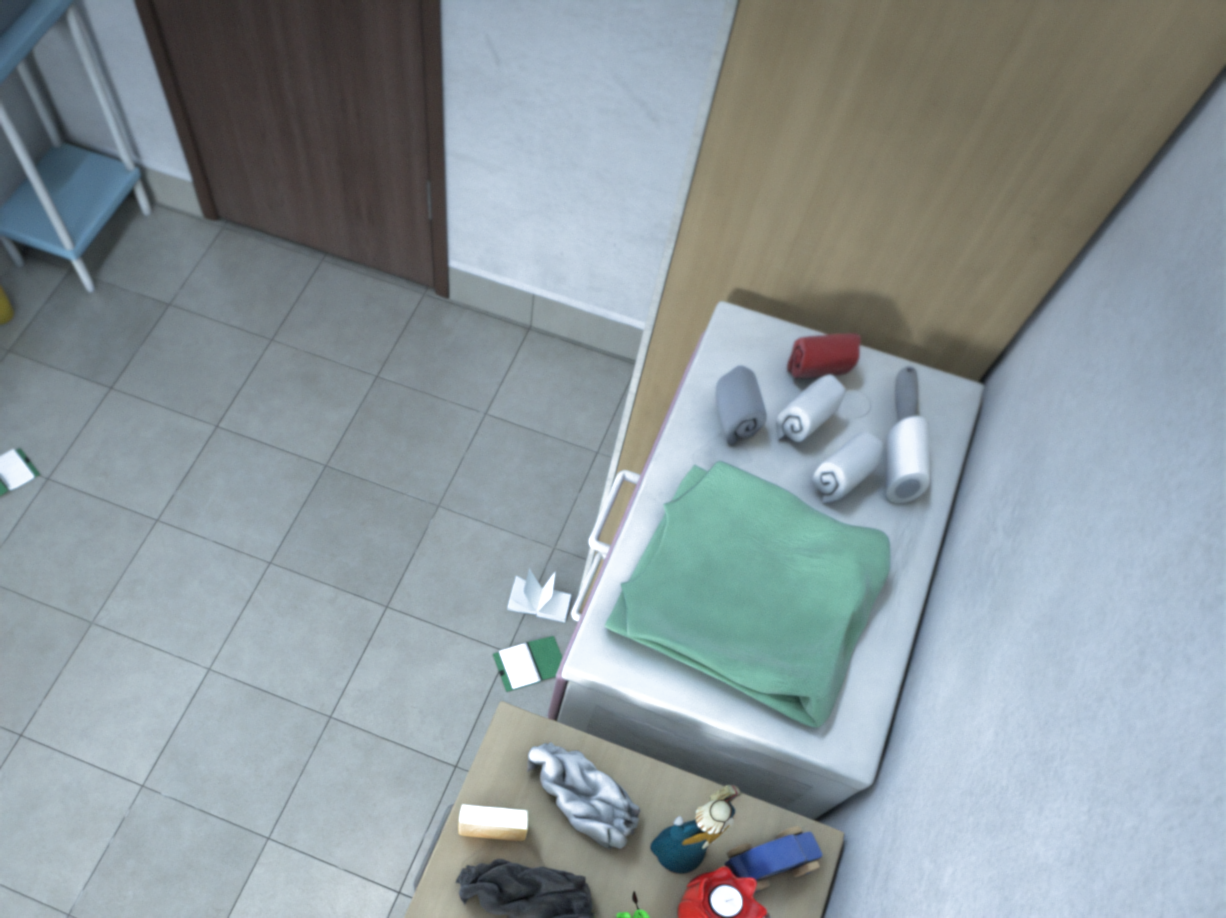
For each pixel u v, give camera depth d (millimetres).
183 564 1931
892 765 824
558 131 1699
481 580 1930
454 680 1851
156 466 2014
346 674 1851
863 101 804
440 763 1789
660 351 1160
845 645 852
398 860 1722
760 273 1001
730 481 885
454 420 2070
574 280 2002
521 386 2106
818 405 897
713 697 848
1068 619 601
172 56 1883
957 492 961
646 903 822
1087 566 604
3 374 2093
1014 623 684
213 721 1811
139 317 2156
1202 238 629
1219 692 424
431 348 2140
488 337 2154
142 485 1997
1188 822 410
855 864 817
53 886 1694
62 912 1678
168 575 1921
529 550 1957
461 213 1957
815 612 853
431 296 2194
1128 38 693
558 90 1628
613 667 856
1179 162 722
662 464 936
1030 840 538
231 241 2242
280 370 2110
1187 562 492
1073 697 554
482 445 2048
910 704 842
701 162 913
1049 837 519
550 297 2066
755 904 731
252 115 1940
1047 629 625
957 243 886
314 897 1695
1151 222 730
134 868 1708
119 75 1979
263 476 2010
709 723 843
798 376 954
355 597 1911
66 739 1793
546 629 1893
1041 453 767
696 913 738
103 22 1872
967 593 809
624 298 1993
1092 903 455
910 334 997
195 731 1803
